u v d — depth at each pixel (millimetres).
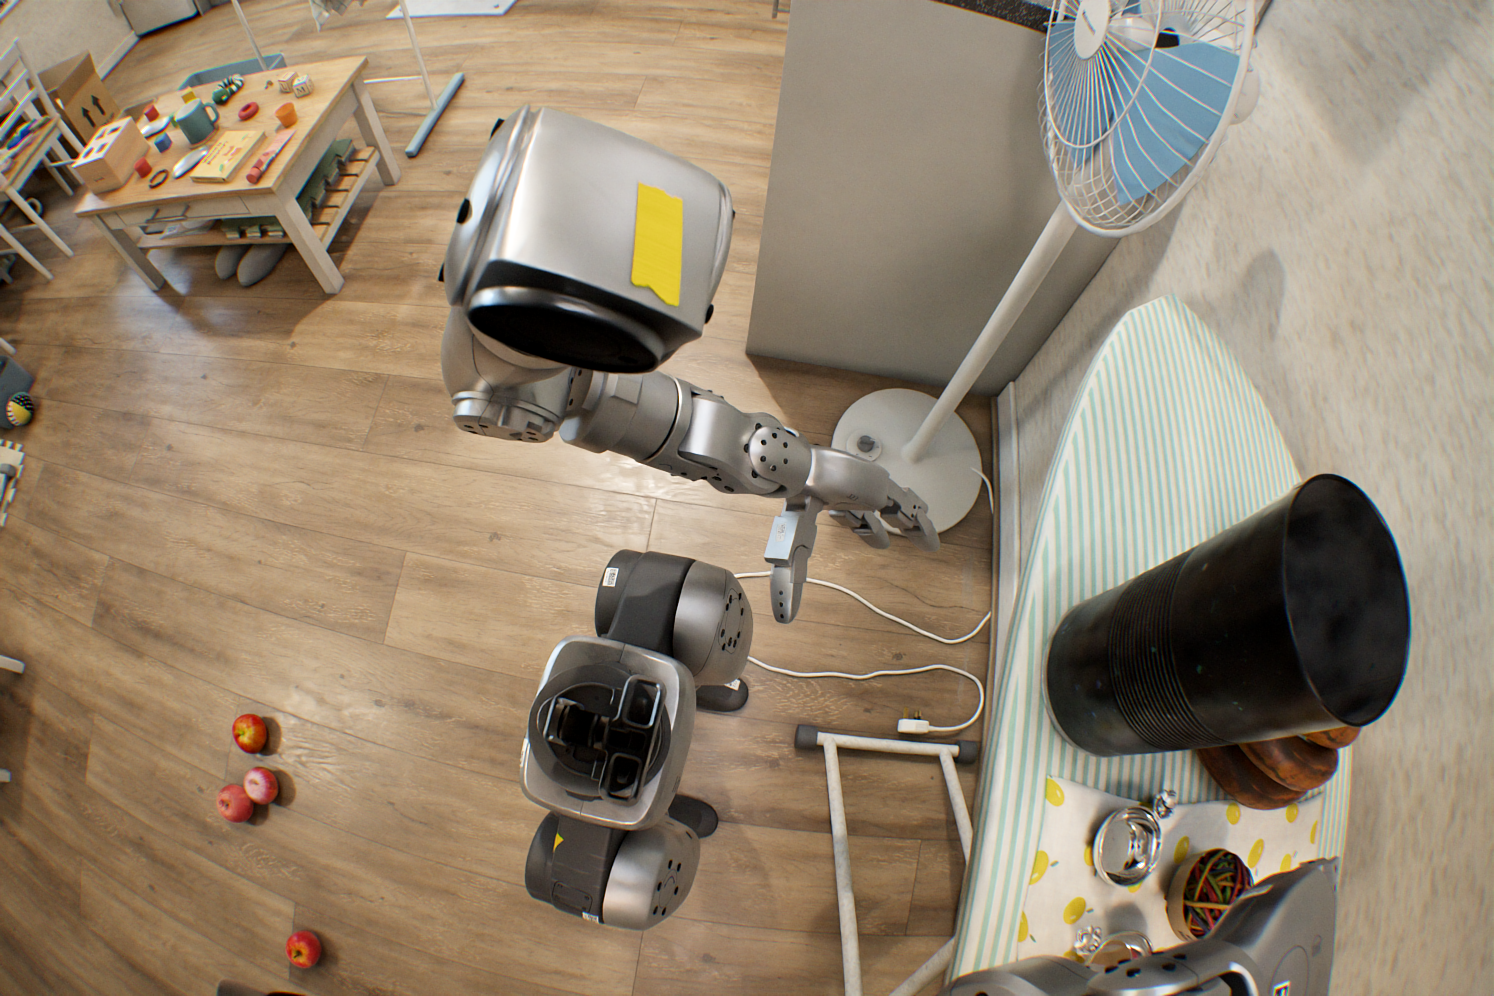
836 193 983
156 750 1092
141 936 918
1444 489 297
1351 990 237
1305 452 491
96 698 1117
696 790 1136
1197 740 239
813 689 1205
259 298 1514
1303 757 270
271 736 1130
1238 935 138
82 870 951
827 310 1266
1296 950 123
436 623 1231
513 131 164
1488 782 189
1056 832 323
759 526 1315
